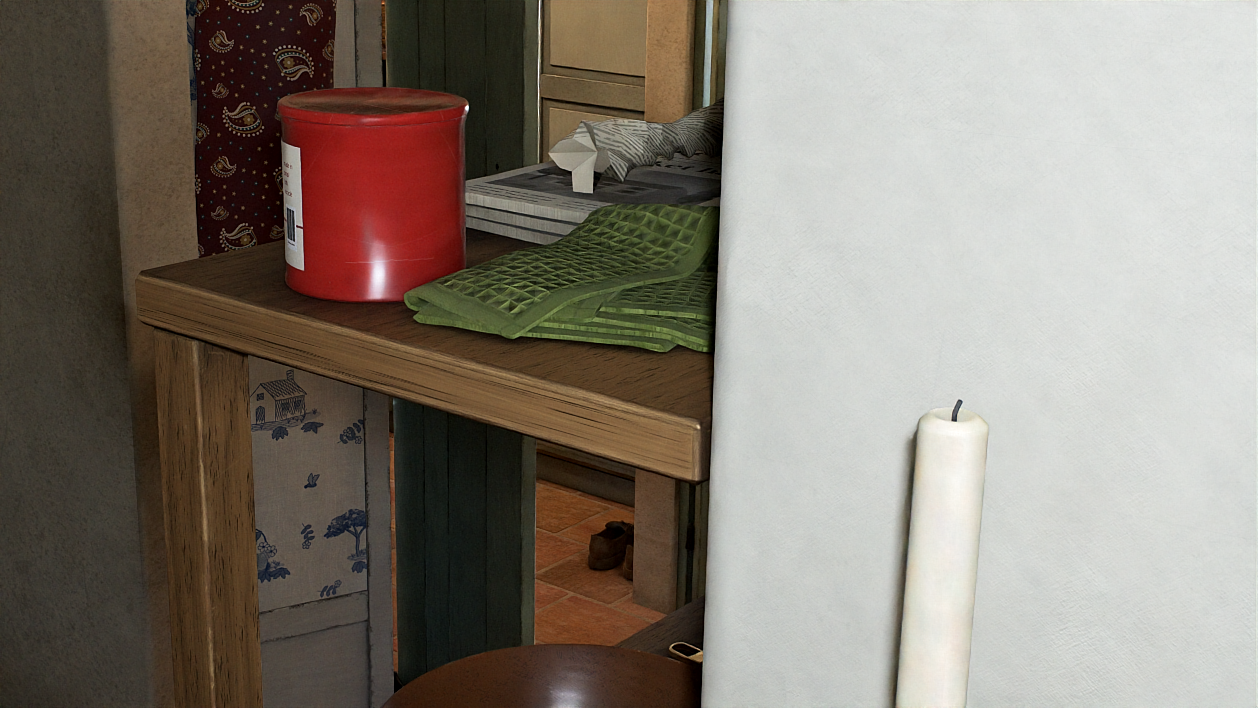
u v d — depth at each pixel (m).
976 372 0.577
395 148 0.802
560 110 4.657
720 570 0.665
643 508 4.156
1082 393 0.555
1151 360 0.539
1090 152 0.536
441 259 0.832
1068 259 0.548
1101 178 0.536
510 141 2.536
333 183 0.806
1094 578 0.567
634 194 0.966
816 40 0.587
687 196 0.964
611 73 4.531
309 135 0.805
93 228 2.137
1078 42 0.531
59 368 2.249
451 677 1.024
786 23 0.593
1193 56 0.510
